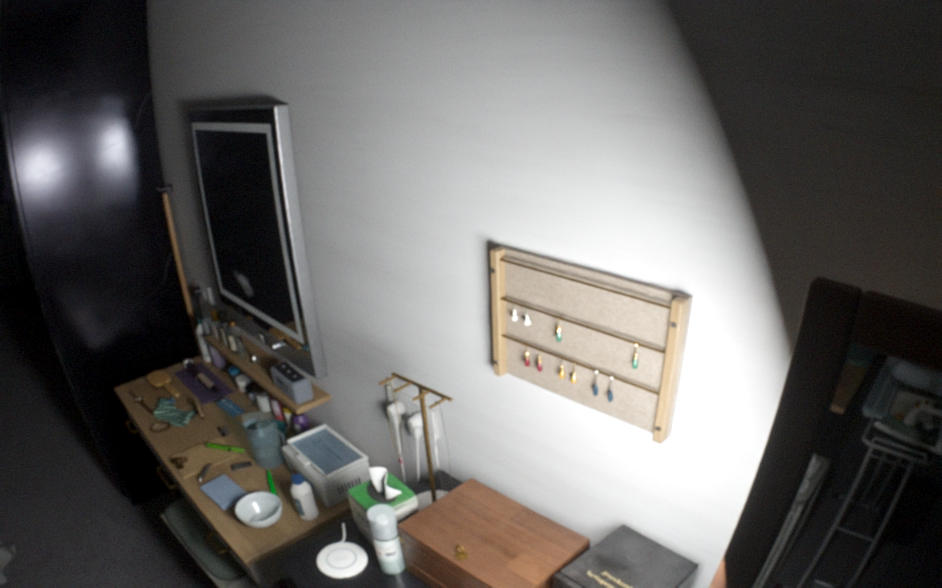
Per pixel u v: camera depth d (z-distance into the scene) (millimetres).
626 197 759
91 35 1655
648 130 701
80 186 1826
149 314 2172
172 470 1503
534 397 1017
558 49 745
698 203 689
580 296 854
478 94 871
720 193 664
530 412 1038
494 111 862
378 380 1378
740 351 713
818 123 548
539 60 773
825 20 495
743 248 666
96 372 2051
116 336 2086
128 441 2215
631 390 845
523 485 1128
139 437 2251
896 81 466
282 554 1293
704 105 636
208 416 1769
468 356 1106
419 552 938
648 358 805
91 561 1917
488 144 894
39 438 2699
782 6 522
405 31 929
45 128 1655
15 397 3084
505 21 786
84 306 1958
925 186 484
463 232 1001
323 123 1186
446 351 1149
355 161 1149
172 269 2198
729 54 590
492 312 971
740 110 608
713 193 670
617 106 718
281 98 1276
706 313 732
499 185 908
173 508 1710
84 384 2020
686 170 685
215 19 1409
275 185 1340
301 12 1116
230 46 1385
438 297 1109
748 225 652
